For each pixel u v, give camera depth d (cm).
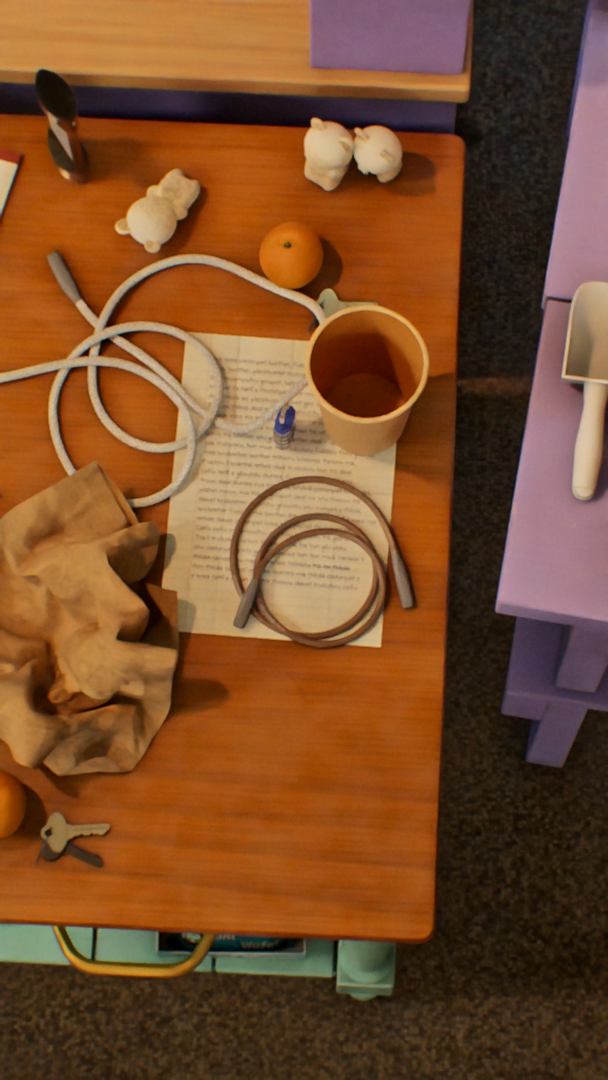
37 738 219.7
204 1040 296.9
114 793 226.1
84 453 232.6
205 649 228.8
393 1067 296.3
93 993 298.0
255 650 228.8
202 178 238.1
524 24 323.5
